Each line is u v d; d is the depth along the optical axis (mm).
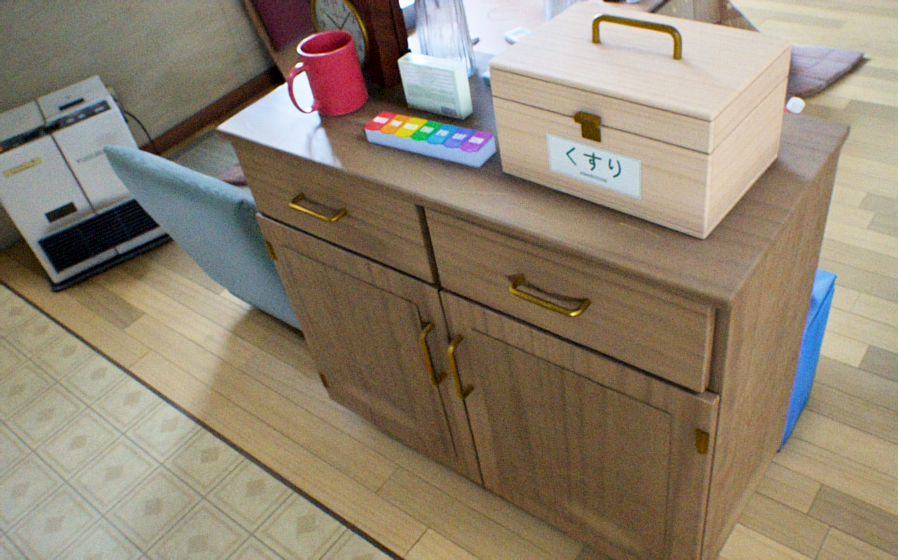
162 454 1649
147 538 1493
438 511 1441
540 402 1072
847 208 1900
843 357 1559
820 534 1287
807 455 1404
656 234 822
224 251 1477
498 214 892
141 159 1488
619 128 788
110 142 2034
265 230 1289
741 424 1003
